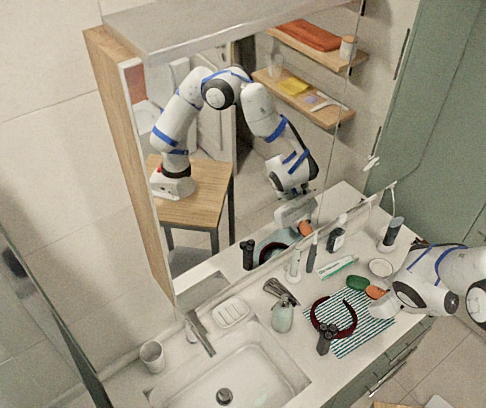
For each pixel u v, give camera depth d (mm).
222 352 1501
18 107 676
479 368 2210
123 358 1326
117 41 636
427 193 1666
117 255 1035
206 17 642
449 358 2250
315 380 1327
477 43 1251
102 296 1095
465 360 2241
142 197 839
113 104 703
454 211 1598
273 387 1473
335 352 1386
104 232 961
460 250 1007
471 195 1505
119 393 1300
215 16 645
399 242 1708
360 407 2081
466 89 1345
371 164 1261
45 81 678
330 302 1513
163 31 609
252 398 1447
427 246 1223
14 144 709
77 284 1010
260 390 1465
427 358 2251
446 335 2341
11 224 798
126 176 874
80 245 940
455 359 2246
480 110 1338
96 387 1311
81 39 674
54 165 780
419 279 1193
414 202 1743
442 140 1503
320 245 1697
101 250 991
